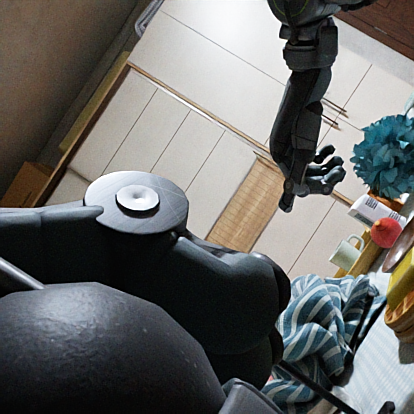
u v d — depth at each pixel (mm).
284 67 3544
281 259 3466
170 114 3636
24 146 4060
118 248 84
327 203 3456
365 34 4116
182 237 84
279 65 3549
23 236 79
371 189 1562
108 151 3673
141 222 84
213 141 3584
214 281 79
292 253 3460
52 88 3942
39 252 79
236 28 3606
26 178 3846
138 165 3638
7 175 4086
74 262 81
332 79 3497
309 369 1007
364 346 992
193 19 3650
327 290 1056
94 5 3810
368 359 920
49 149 4356
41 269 80
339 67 3497
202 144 3592
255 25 3591
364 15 4128
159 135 3635
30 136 4053
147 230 83
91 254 82
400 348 789
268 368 96
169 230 85
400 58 4068
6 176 4082
